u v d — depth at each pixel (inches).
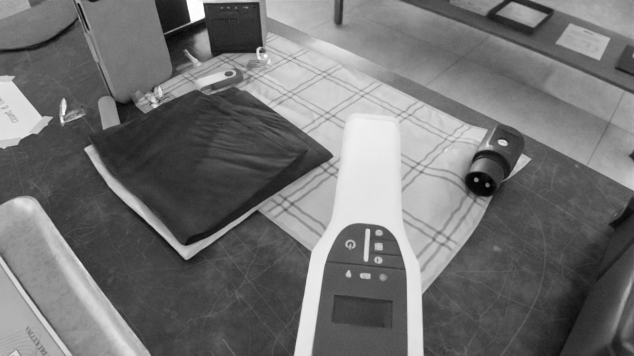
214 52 19.51
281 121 15.70
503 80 79.50
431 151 14.83
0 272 10.89
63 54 19.91
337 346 7.76
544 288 11.02
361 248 9.30
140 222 12.56
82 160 14.48
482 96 75.48
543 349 9.81
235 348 9.90
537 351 9.78
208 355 9.76
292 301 10.81
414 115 16.30
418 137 15.37
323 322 8.10
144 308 10.58
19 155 14.66
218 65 18.83
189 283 11.13
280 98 17.02
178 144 14.54
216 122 15.38
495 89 77.21
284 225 12.51
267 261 11.66
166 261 11.61
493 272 11.40
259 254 11.82
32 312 10.11
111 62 15.36
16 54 20.11
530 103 74.29
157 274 11.31
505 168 12.94
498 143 13.32
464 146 14.48
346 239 9.44
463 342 10.00
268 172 13.53
